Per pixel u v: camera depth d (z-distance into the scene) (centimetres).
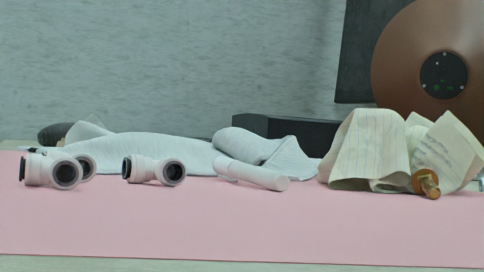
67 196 66.7
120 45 186.2
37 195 66.2
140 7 186.6
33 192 68.3
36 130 184.0
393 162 87.0
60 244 42.6
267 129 126.3
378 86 131.5
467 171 91.9
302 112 192.5
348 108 194.0
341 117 193.8
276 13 191.0
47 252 40.0
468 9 126.4
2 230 46.4
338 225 57.3
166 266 38.5
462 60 121.2
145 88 187.2
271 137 126.4
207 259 40.6
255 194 77.9
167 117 188.1
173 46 187.9
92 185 77.9
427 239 52.5
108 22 185.7
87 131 105.9
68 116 184.9
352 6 183.3
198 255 41.6
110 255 40.2
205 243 45.7
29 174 73.1
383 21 165.0
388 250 46.9
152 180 87.8
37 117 184.0
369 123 91.1
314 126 128.4
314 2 192.2
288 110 192.0
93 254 40.2
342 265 41.5
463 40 122.8
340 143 94.0
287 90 191.8
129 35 186.4
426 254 46.2
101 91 185.8
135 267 37.8
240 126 134.7
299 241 48.5
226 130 105.0
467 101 122.7
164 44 187.6
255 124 130.0
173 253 41.8
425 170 87.1
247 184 89.6
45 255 39.4
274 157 102.4
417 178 87.2
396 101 128.7
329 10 192.8
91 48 185.3
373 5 171.2
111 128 186.4
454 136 89.2
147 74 187.2
